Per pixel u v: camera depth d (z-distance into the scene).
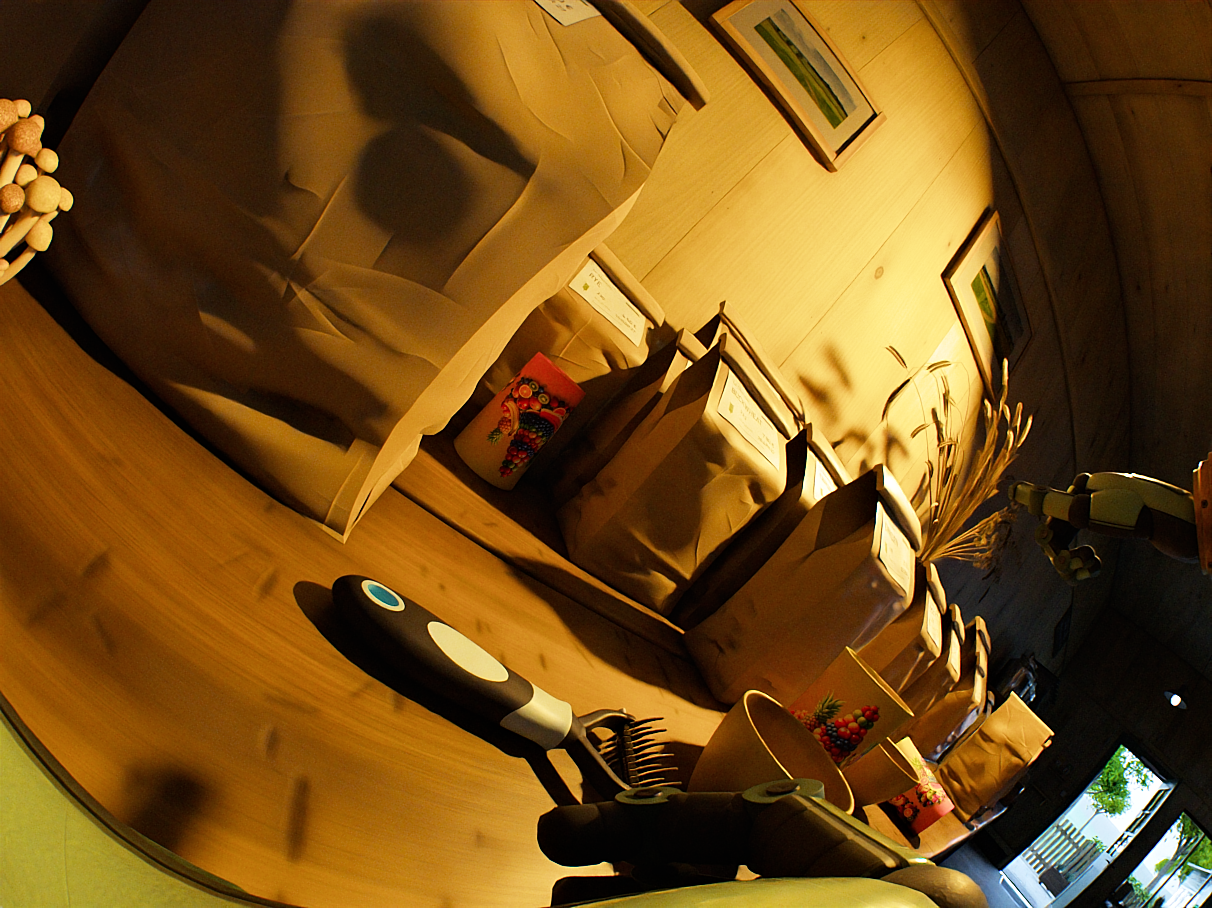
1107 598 3.320
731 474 0.446
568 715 0.189
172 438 0.148
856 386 1.000
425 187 0.162
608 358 0.523
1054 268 1.114
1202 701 1.647
